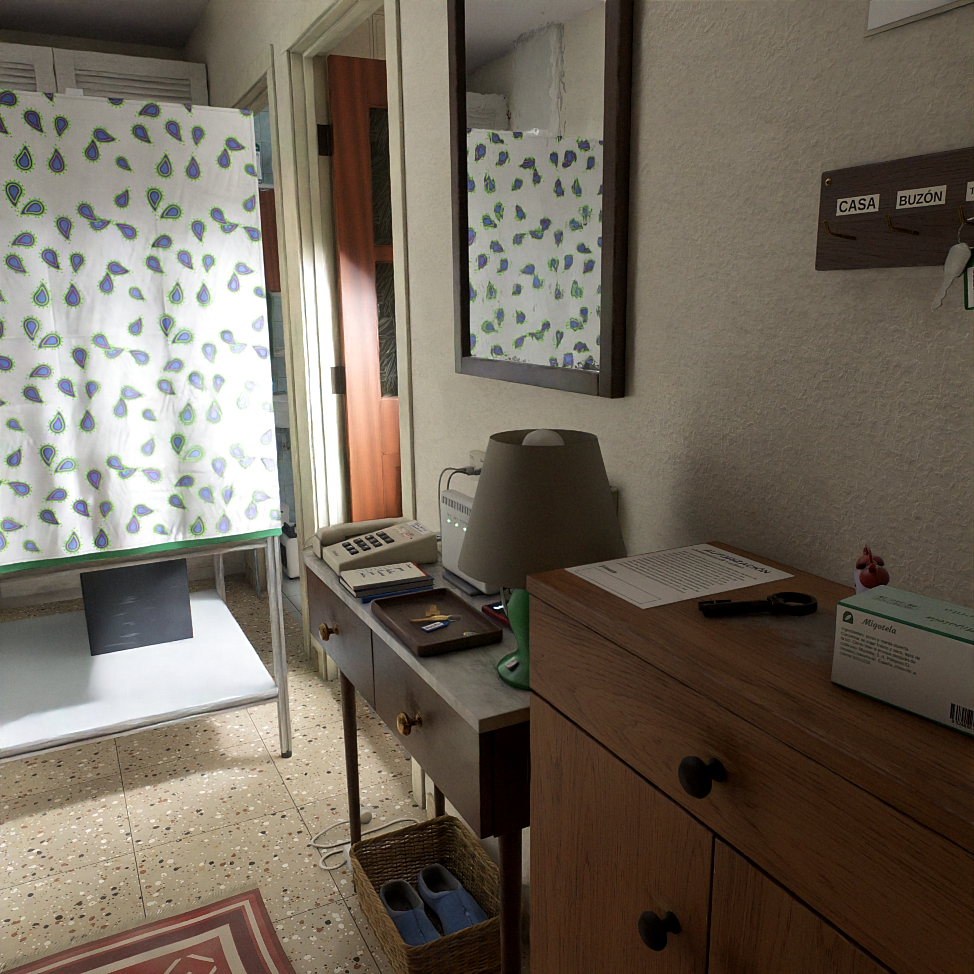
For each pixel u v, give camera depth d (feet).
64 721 7.380
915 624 2.026
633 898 2.771
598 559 3.444
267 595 12.670
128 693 7.892
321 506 9.353
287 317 9.430
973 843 1.648
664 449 3.882
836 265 2.881
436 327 5.977
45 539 6.752
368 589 4.870
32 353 6.452
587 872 3.020
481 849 5.989
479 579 3.498
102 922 6.023
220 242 6.919
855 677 2.173
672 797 2.519
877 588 2.273
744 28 3.181
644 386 3.960
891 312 2.766
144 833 7.027
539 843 3.331
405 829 6.237
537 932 3.437
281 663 7.957
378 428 9.321
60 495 6.727
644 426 3.995
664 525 3.945
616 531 3.564
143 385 6.879
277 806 7.376
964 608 2.121
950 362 2.605
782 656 2.411
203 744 8.428
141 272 6.713
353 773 6.049
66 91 6.260
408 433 6.575
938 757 1.877
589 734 2.924
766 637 2.547
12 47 10.822
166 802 7.458
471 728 3.553
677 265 3.662
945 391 2.631
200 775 7.876
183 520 7.228
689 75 3.466
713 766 2.305
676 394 3.764
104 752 8.304
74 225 6.421
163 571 8.898
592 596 2.916
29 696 7.860
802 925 2.100
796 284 3.100
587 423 4.419
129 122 6.470
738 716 2.225
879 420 2.853
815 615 2.711
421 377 6.320
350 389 9.101
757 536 3.420
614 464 4.246
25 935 5.909
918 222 2.598
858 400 2.918
